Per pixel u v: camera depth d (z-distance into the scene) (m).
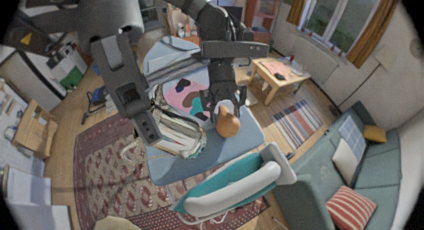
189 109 0.381
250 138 0.327
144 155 1.113
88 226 0.515
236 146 0.314
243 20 1.933
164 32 3.466
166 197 0.893
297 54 1.961
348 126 0.810
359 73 0.892
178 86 0.444
